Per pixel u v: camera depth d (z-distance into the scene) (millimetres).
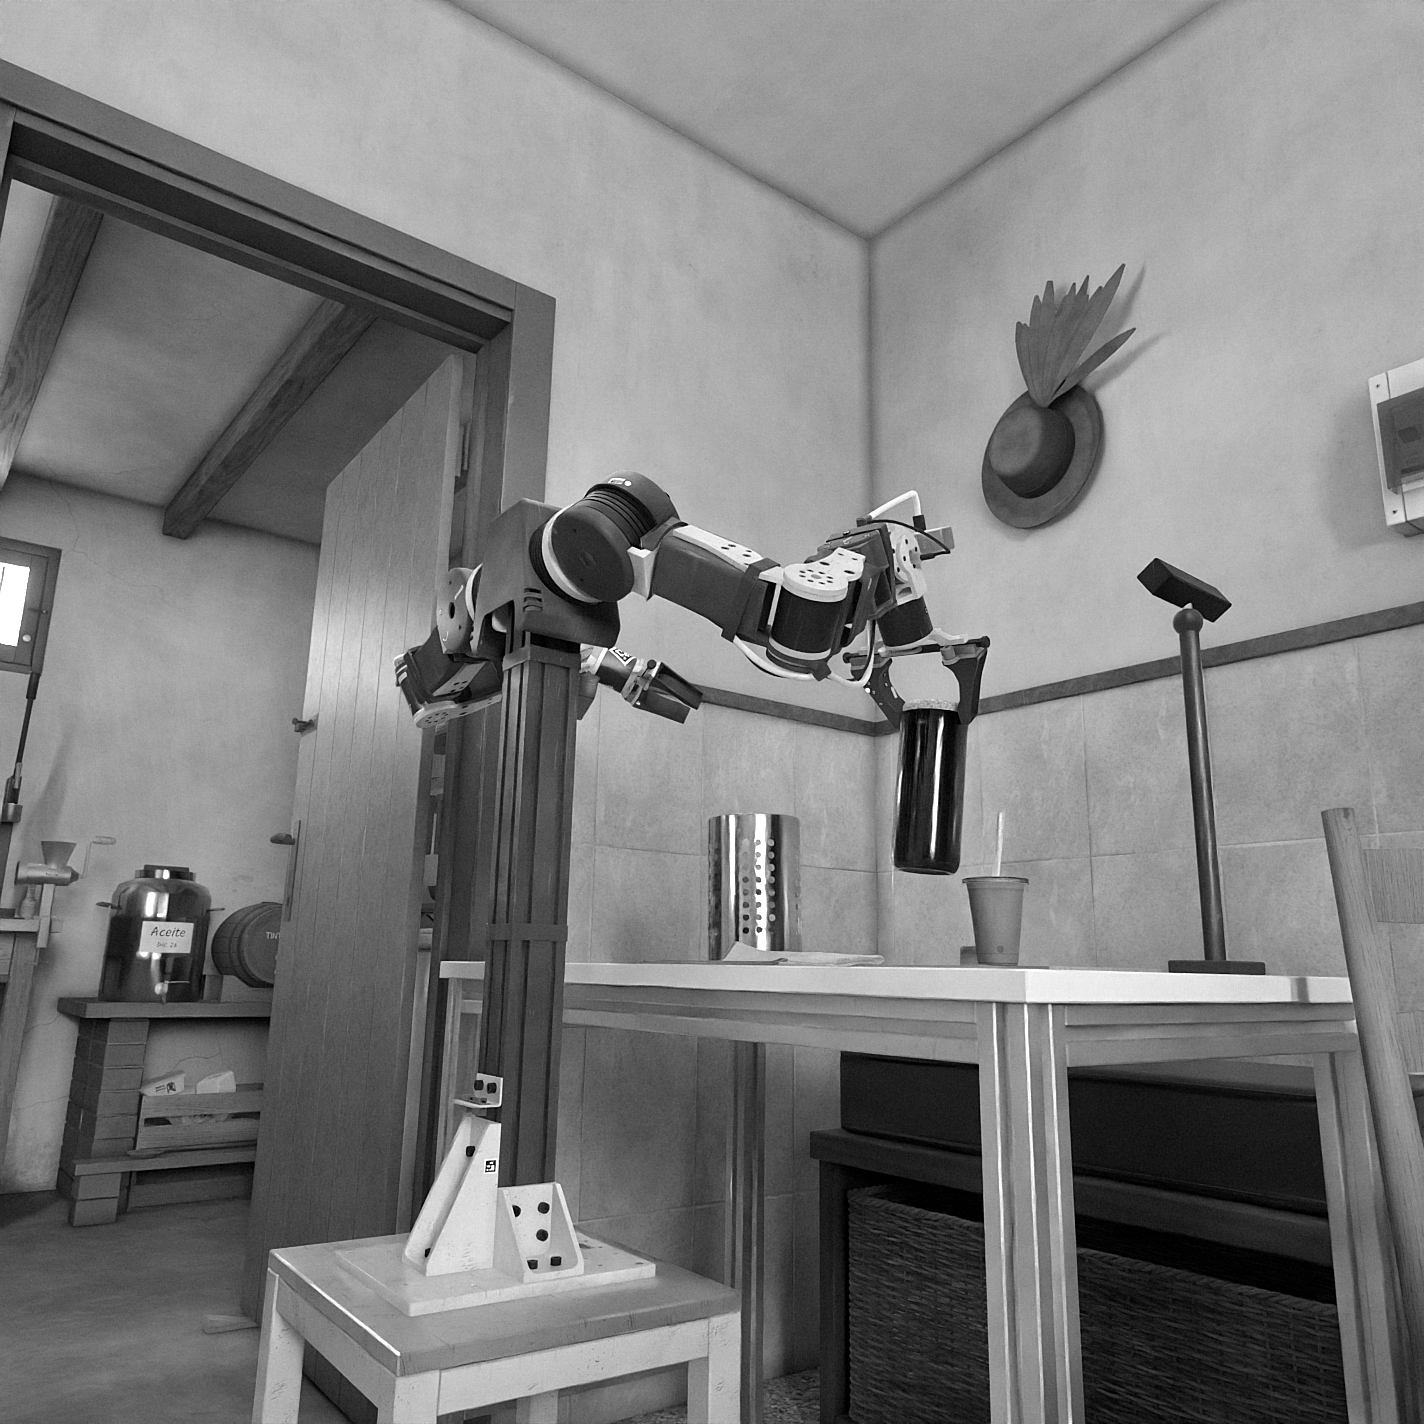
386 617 2327
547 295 2191
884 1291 1894
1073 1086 1569
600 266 2303
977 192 2586
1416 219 1789
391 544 2373
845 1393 1820
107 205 1809
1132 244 2219
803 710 2431
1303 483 1868
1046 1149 791
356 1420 1827
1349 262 1865
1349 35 1927
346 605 2580
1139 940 1974
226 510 4287
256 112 1890
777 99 2409
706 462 2394
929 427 2591
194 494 3881
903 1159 1752
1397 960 1644
